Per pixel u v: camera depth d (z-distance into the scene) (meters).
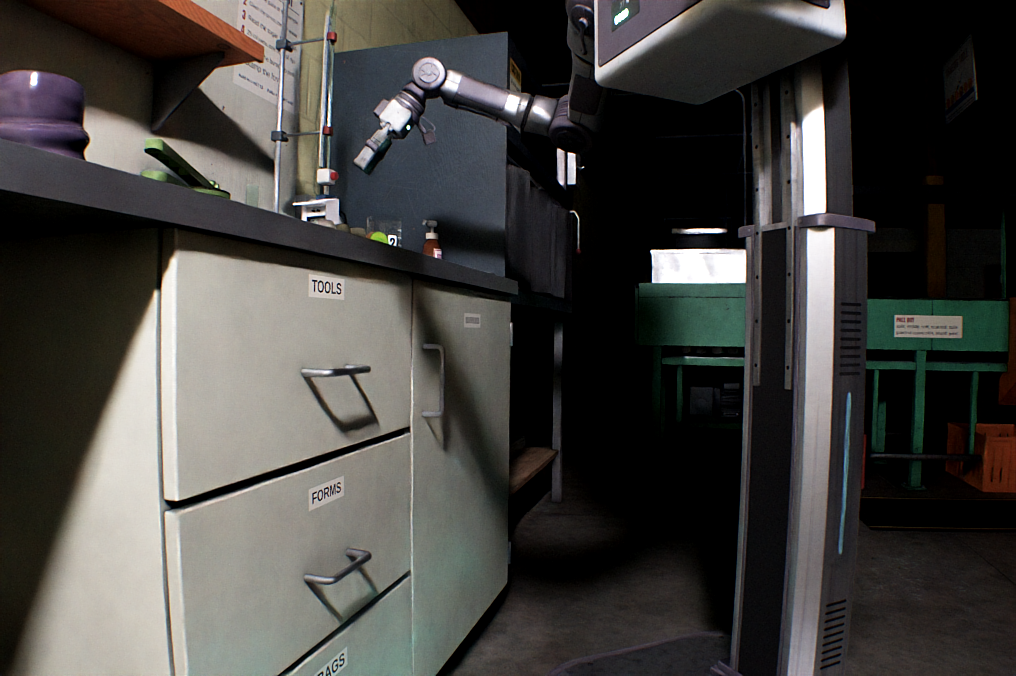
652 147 11.336
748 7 0.670
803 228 0.823
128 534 0.620
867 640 1.566
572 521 2.697
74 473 0.638
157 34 1.223
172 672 0.615
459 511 1.386
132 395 0.614
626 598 1.896
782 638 0.839
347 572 0.845
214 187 1.002
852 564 0.835
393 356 1.069
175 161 0.800
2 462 0.670
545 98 1.315
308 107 2.027
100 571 0.632
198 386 0.635
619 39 0.849
